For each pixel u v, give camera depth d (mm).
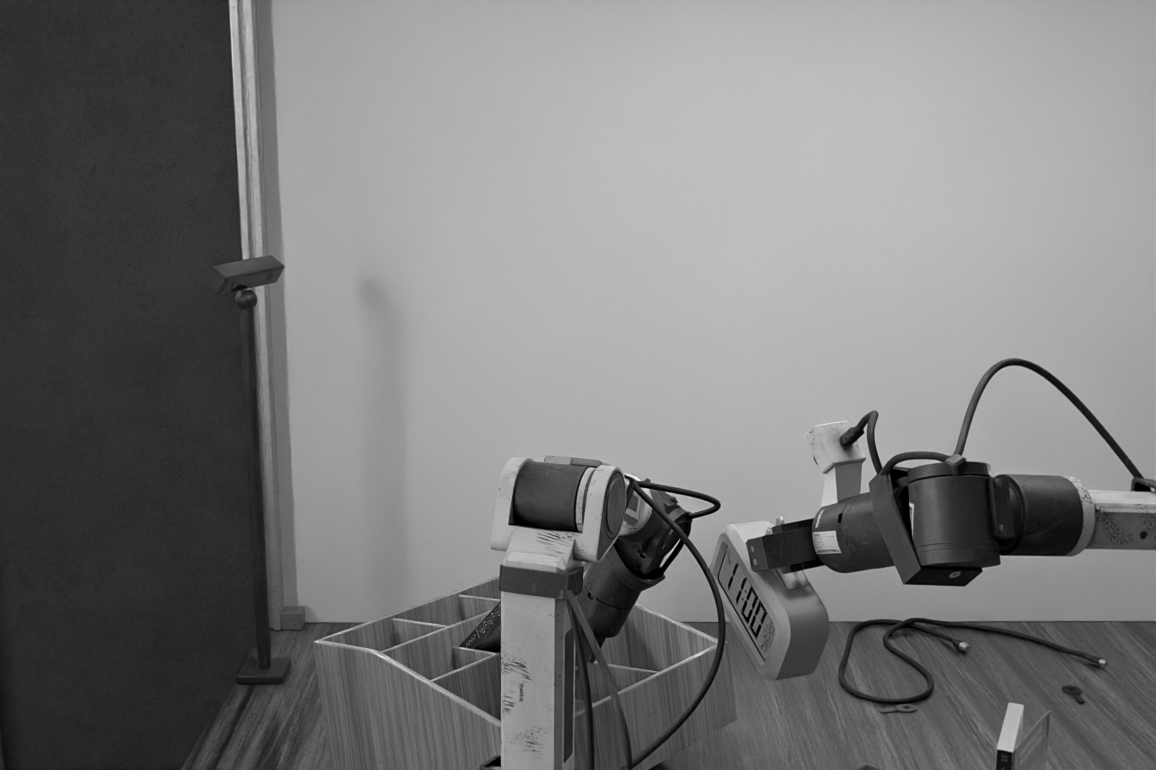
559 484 1069
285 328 1893
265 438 1894
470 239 1869
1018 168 1851
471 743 1362
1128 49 1820
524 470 1086
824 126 1839
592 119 1836
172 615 2883
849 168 1851
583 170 1850
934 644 1903
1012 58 1822
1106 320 1895
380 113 1833
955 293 1886
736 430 1925
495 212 1861
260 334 1864
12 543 2847
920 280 1882
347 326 1893
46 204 2704
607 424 1923
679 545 1333
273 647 1893
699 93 1829
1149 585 1975
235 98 1799
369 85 1826
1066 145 1845
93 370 2774
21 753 2945
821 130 1840
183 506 2834
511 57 1819
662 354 1902
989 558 915
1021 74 1826
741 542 1152
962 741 1617
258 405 1727
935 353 1904
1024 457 1935
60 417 2793
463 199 1857
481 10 1806
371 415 1919
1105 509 955
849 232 1868
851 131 1841
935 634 1925
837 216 1864
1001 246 1873
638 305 1888
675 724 1065
